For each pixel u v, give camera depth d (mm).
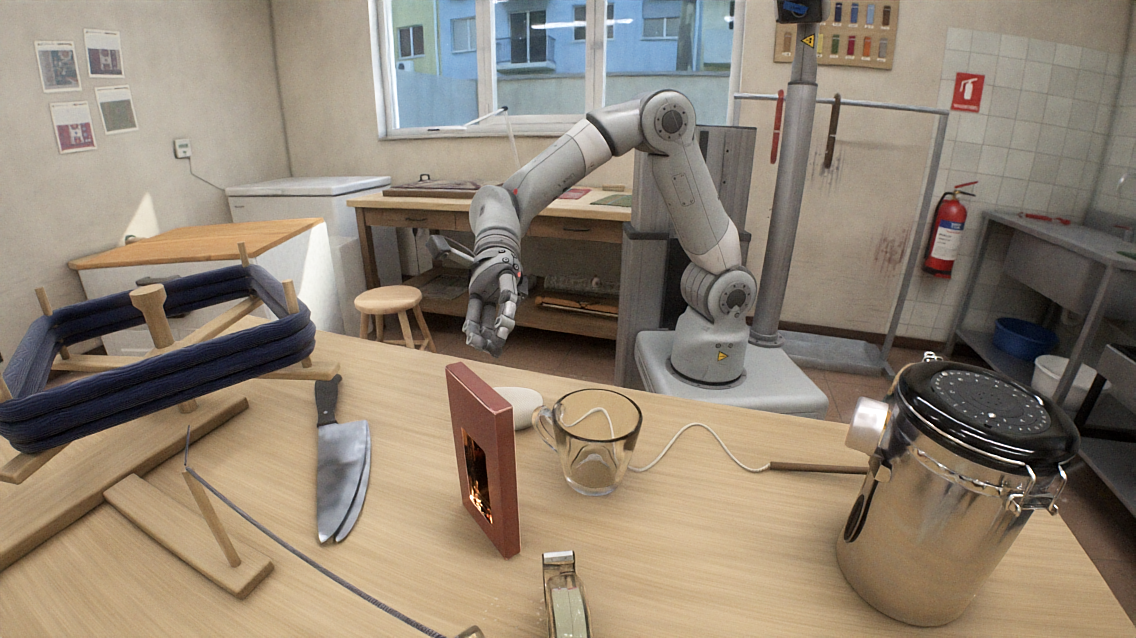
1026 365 1766
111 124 2125
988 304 2103
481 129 2879
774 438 514
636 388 1015
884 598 293
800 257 2408
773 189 2330
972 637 263
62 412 313
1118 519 1071
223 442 500
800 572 343
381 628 305
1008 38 1636
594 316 2321
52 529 336
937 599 266
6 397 287
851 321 2428
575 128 583
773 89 2145
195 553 335
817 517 397
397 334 2584
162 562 335
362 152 3152
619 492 442
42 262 1898
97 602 287
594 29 2416
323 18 2849
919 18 1768
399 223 2299
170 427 490
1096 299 1192
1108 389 1314
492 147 2802
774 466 460
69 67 1838
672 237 876
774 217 802
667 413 569
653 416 563
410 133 3066
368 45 2817
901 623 286
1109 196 1593
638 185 856
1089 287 1293
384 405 586
